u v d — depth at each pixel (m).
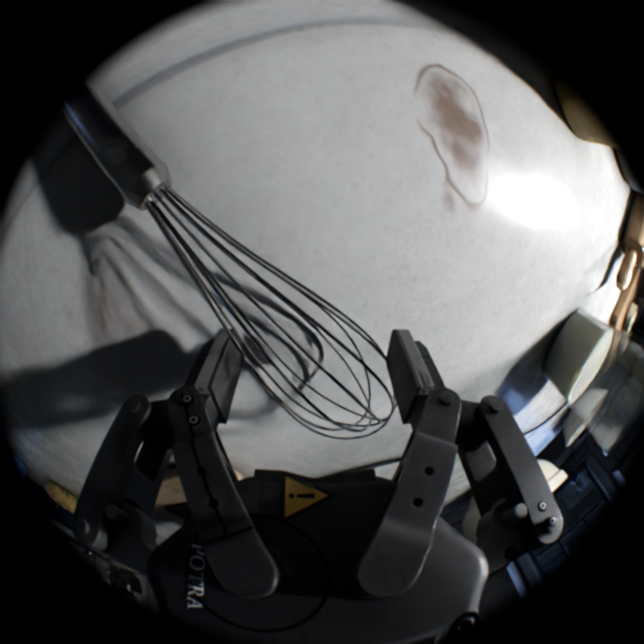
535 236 0.145
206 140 0.087
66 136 0.056
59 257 0.086
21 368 0.101
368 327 0.149
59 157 0.060
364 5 0.056
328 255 0.125
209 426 0.066
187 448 0.054
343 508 0.050
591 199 0.139
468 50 0.073
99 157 0.056
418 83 0.087
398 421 0.200
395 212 0.120
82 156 0.067
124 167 0.061
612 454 0.901
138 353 0.125
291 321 0.137
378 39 0.071
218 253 0.113
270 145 0.095
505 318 0.174
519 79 0.082
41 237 0.076
